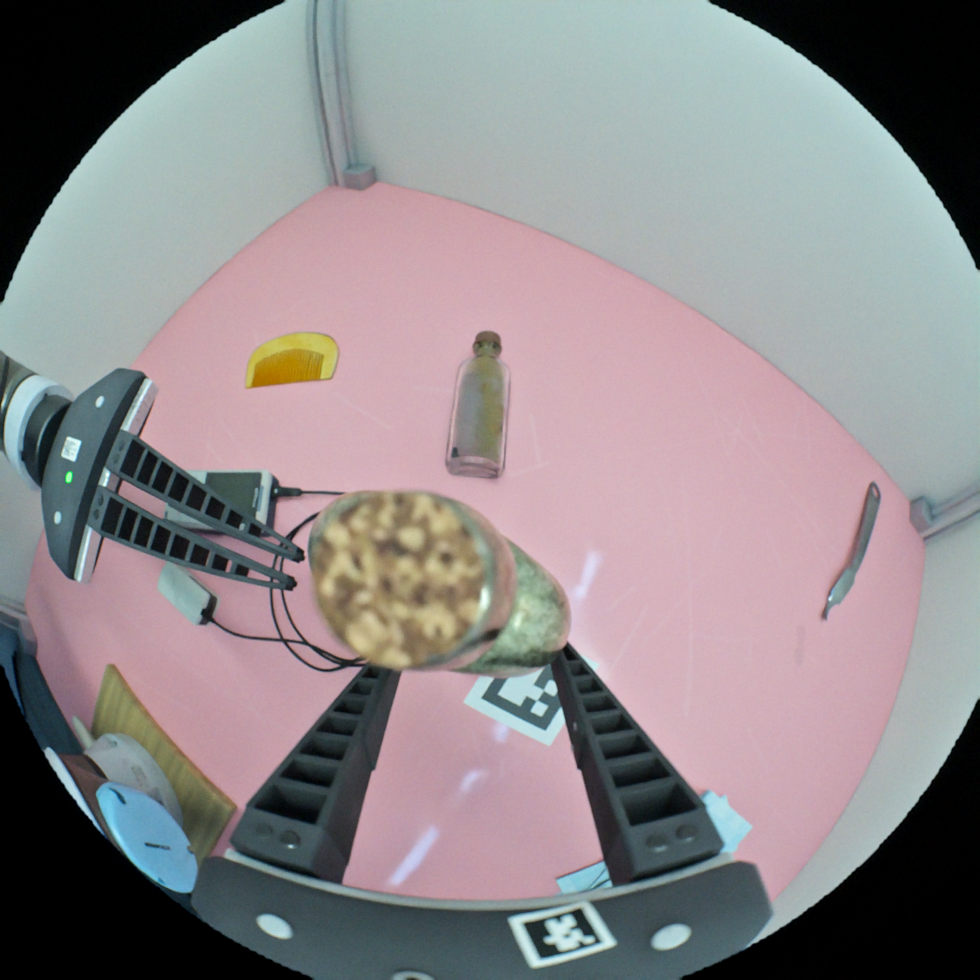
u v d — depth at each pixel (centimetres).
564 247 46.2
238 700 26.6
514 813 25.4
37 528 26.7
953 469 27.2
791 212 25.1
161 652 26.8
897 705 26.7
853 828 17.0
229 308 40.4
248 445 34.5
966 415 20.9
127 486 31.9
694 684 29.8
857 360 32.3
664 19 12.0
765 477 37.0
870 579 33.8
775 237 28.9
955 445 25.1
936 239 11.1
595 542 33.7
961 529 27.1
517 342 40.0
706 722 28.6
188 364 37.4
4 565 17.8
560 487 35.1
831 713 28.2
